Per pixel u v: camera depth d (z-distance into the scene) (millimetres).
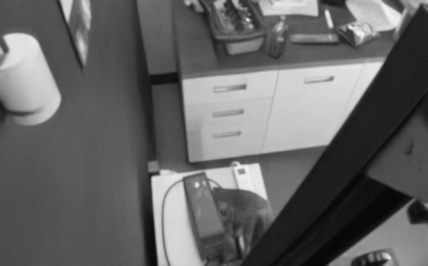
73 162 464
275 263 309
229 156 1886
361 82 1558
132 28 1460
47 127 381
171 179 1251
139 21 1873
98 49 712
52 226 356
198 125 1631
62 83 452
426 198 137
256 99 1546
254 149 1868
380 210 183
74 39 518
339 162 202
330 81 1520
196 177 1022
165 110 2200
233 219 1128
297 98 1582
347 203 209
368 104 174
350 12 1618
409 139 147
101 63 732
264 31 1317
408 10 1373
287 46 1459
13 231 268
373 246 1705
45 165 361
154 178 1252
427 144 136
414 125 144
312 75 1474
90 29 650
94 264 491
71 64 503
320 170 224
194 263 1079
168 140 2071
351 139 190
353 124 188
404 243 1710
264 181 1924
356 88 1587
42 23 390
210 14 1370
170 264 1076
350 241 214
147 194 1346
